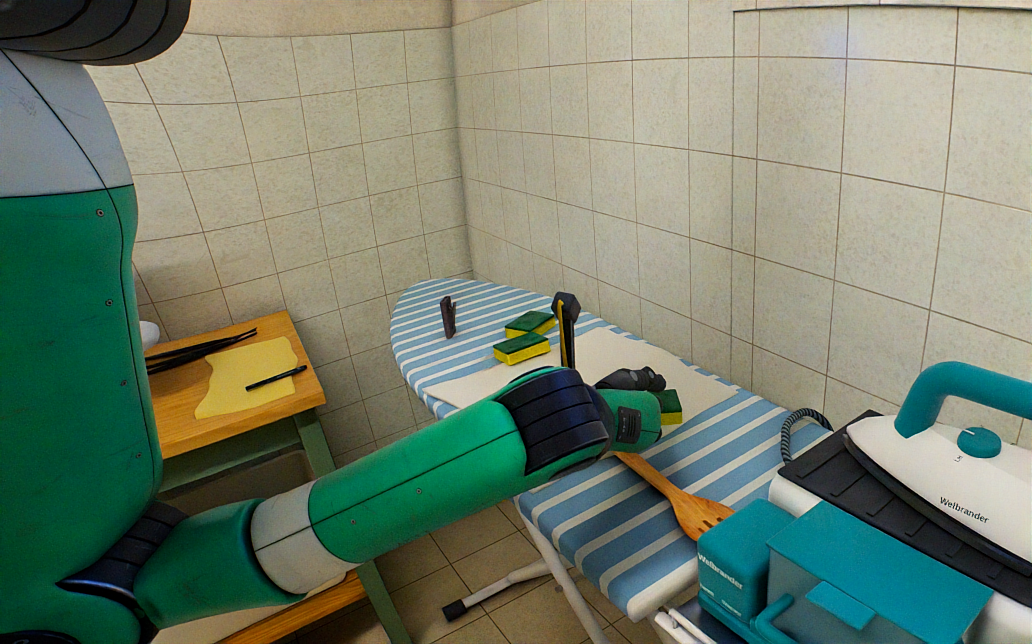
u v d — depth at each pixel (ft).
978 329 2.326
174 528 1.204
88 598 1.022
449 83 5.140
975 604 1.335
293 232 4.508
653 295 3.802
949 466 1.623
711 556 1.705
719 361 3.533
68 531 0.975
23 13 0.716
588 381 3.034
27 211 0.794
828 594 1.390
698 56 2.933
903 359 2.629
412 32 4.702
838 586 1.414
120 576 1.064
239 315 4.339
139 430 1.037
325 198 4.636
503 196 4.964
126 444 1.012
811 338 2.979
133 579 1.078
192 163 3.792
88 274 0.886
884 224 2.496
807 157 2.668
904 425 1.750
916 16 2.085
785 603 1.530
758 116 2.789
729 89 2.861
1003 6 1.822
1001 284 2.200
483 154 5.049
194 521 1.191
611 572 1.880
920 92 2.188
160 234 3.776
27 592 0.975
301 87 4.182
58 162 0.823
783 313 3.062
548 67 3.929
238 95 3.872
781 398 3.256
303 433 3.390
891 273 2.545
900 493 1.741
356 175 4.785
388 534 1.268
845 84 2.409
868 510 1.705
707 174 3.147
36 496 0.929
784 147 2.740
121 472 1.015
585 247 4.218
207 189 3.909
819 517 1.650
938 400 1.676
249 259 4.285
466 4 4.656
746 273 3.164
